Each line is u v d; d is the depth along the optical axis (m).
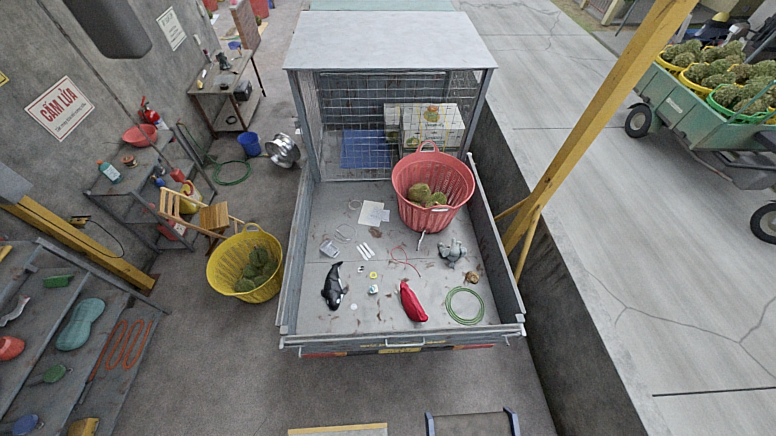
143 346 2.614
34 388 2.014
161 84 3.487
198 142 4.204
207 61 4.508
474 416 1.708
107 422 2.273
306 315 2.185
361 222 2.724
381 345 1.940
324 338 1.740
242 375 2.613
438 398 2.538
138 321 2.740
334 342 1.803
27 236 2.085
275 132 4.762
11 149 2.008
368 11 2.744
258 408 2.465
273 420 2.417
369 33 2.434
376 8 2.950
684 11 1.202
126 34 1.148
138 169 2.712
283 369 2.649
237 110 4.223
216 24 7.401
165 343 2.762
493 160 3.474
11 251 1.773
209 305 2.994
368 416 2.448
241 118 4.339
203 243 3.444
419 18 2.664
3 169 1.806
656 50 1.326
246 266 3.094
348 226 2.694
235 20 5.711
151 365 2.646
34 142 2.147
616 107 1.563
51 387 2.020
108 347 2.602
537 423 2.444
